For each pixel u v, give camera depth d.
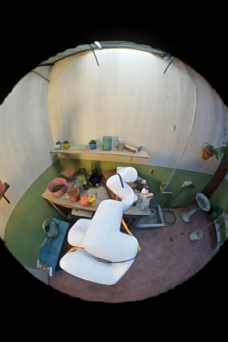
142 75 0.384
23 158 0.474
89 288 0.311
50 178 0.896
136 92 0.510
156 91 0.466
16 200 0.383
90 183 0.886
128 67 0.342
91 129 0.774
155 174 1.037
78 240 0.268
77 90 0.515
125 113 0.650
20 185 0.451
